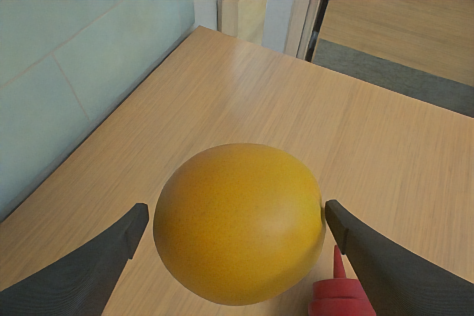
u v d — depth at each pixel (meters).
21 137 0.282
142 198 0.312
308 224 0.099
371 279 0.082
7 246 0.278
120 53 0.357
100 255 0.084
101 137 0.351
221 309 0.259
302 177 0.106
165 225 0.105
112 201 0.308
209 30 0.476
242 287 0.097
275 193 0.097
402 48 1.418
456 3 1.207
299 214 0.098
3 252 0.275
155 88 0.400
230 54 0.446
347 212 0.109
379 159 0.356
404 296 0.069
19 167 0.293
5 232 0.285
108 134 0.354
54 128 0.312
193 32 0.471
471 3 1.188
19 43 0.248
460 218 0.320
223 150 0.111
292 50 1.689
